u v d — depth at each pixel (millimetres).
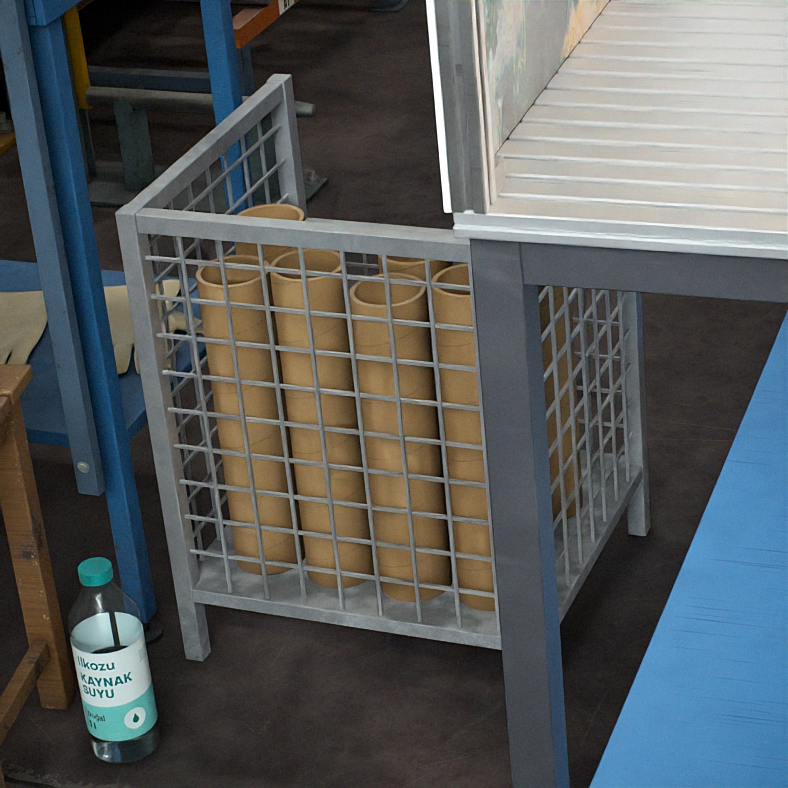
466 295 2537
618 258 1822
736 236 1772
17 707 2677
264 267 2569
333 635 2912
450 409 2619
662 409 3350
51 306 2660
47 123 2599
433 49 1776
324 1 5101
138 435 3418
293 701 2794
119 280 3194
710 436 3269
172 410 2719
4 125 4518
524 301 1872
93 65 4865
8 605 3038
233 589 2824
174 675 2864
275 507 2803
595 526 2880
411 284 2507
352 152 4313
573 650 2837
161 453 2744
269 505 2799
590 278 1840
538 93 2050
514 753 2105
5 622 3003
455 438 2634
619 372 3460
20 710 2826
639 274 1823
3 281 3225
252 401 2729
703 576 2538
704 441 3258
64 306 2653
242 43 4328
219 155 2780
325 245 2515
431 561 2744
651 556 3008
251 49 4865
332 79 4664
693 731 2294
